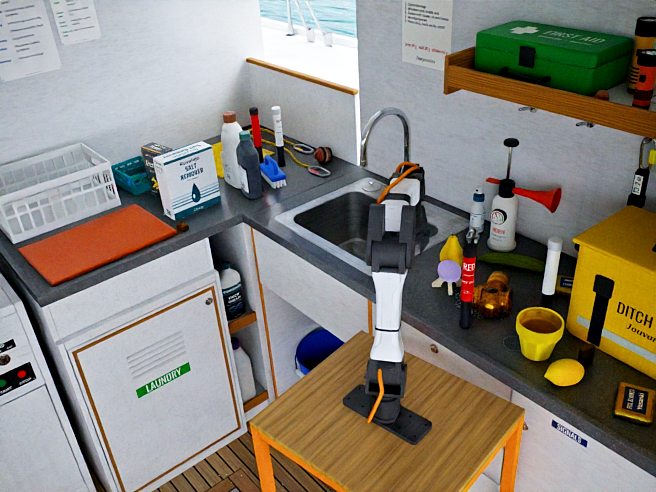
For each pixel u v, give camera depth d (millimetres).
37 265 1975
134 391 2130
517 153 1859
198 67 2656
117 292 1977
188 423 2347
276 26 4291
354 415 1418
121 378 2076
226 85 2773
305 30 4069
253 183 2248
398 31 2034
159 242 2069
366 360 1567
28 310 2089
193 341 2212
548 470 1480
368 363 1366
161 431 2277
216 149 2690
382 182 2336
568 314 1557
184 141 2746
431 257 1893
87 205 2235
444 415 1401
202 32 2608
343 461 1313
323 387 1498
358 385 1482
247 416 2615
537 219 1895
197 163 2156
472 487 1751
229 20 2665
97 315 1962
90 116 2446
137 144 2613
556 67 1462
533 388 1399
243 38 2739
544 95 1437
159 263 2035
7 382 1940
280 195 2299
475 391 1456
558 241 1487
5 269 2140
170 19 2502
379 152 2336
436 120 2056
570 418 1343
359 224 2343
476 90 1579
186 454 2402
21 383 1971
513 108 1809
